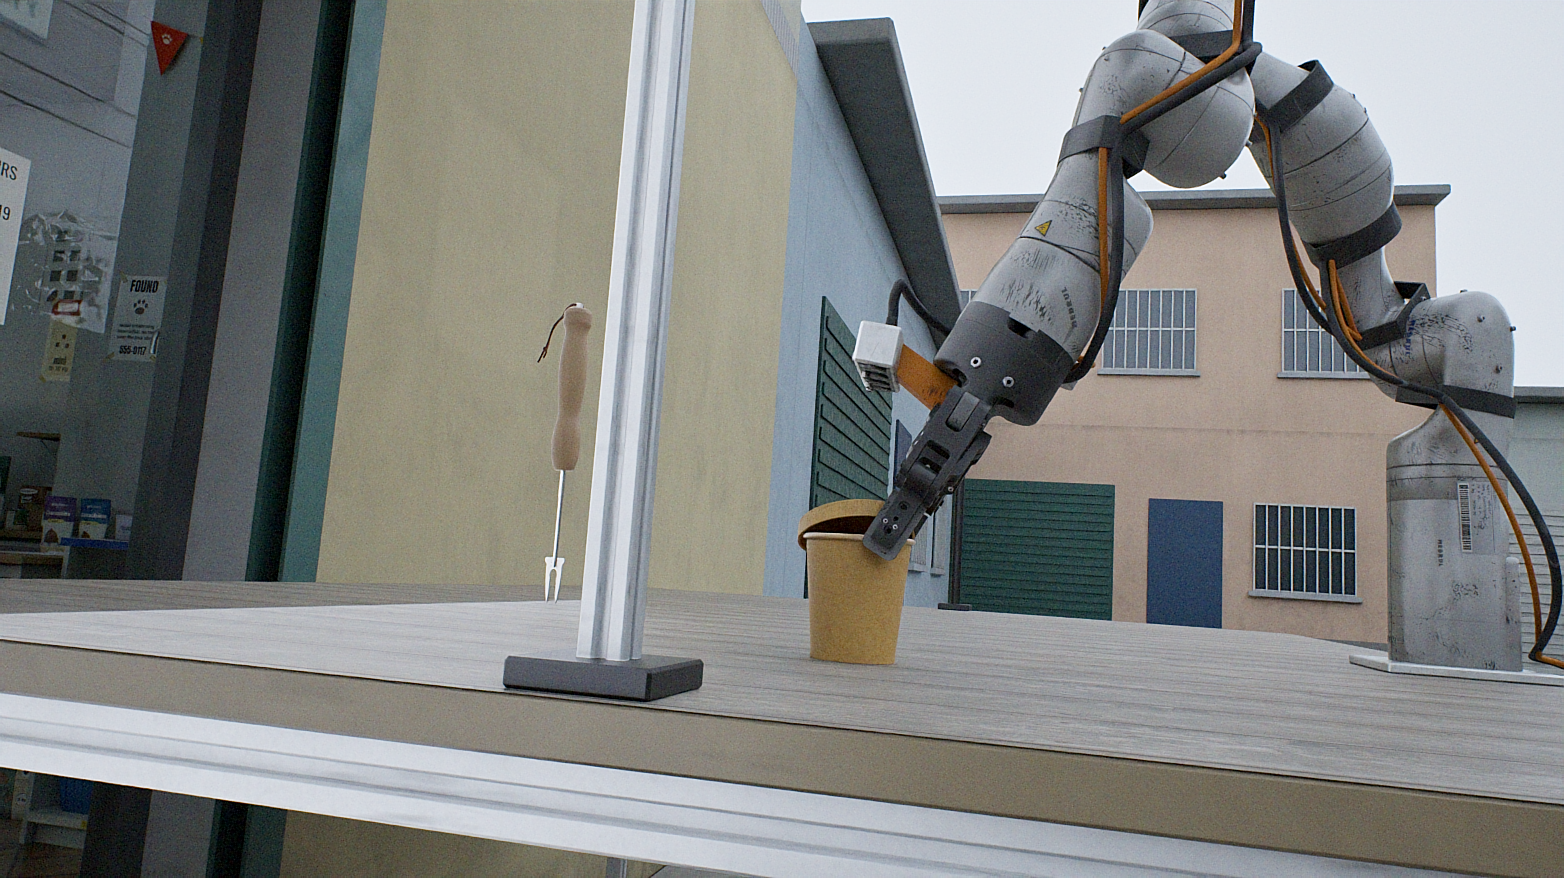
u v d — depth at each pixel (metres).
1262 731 0.412
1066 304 0.612
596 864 2.625
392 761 0.398
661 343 0.430
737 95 3.594
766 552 4.200
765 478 4.133
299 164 1.504
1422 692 0.676
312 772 0.414
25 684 0.436
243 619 0.634
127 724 0.432
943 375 0.640
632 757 0.363
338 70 1.562
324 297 1.475
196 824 1.387
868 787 0.341
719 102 3.401
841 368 5.532
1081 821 0.322
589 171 2.453
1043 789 0.327
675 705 0.373
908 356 0.643
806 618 1.185
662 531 3.012
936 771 0.336
